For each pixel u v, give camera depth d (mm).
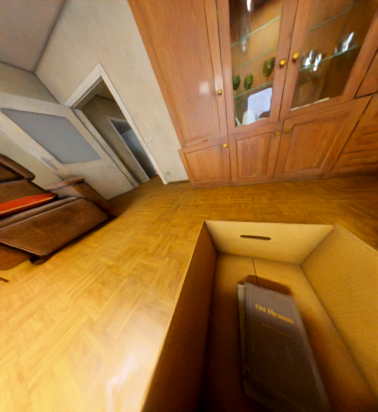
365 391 196
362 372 209
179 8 642
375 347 184
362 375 209
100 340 338
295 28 581
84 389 265
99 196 1064
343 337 243
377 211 535
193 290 234
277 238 322
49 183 1553
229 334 290
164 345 138
